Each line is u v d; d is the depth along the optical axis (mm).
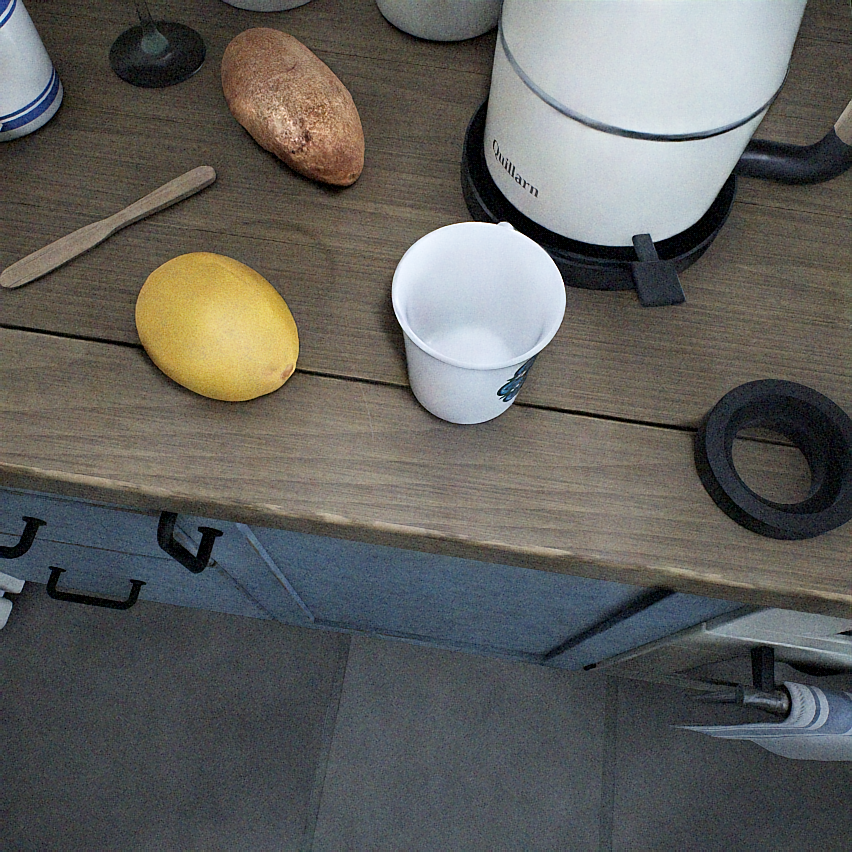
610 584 607
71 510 618
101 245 453
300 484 393
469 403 370
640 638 770
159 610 1258
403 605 860
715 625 687
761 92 352
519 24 359
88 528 678
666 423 417
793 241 476
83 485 395
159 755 1164
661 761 1189
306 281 448
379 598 840
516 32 363
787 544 390
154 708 1193
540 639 941
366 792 1153
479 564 612
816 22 566
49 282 440
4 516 686
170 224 462
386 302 444
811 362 438
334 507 389
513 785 1166
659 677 1078
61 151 483
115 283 442
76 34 530
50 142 486
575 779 1174
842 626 602
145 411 408
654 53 321
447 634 1029
